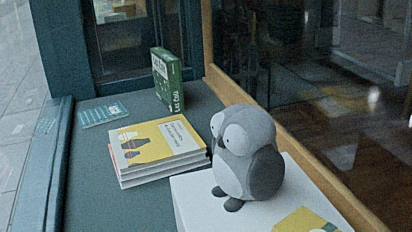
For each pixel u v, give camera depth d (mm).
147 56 3404
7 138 2258
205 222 563
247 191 552
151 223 827
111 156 1111
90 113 1398
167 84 1326
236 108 544
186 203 610
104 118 1346
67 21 1372
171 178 680
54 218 786
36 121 2485
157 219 839
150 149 1007
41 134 1191
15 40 5624
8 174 1848
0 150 2107
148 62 3437
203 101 1469
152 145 1027
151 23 3258
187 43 1994
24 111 2675
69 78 1491
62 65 1453
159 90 1473
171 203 893
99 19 3664
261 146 509
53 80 1469
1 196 1658
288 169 683
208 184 657
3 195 1666
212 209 592
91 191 950
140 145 1031
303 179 649
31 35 5850
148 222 830
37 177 946
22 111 2679
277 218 559
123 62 3351
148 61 3432
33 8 1295
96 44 3176
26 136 2272
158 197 917
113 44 3233
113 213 864
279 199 603
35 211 809
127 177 950
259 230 538
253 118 517
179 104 1358
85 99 1564
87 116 1373
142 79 1664
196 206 601
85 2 2955
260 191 531
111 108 1430
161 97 1471
